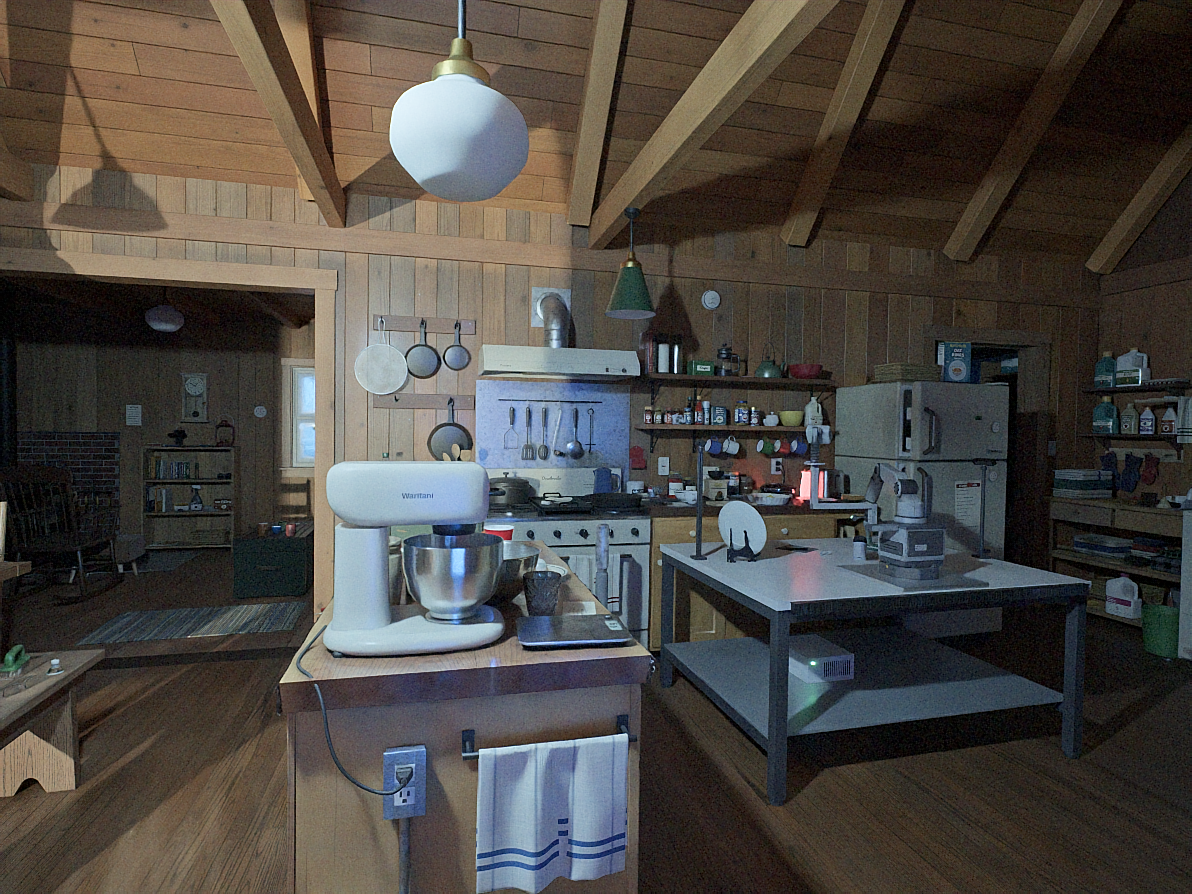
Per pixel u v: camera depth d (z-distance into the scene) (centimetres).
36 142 331.5
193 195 356.0
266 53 198.4
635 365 373.8
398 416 385.6
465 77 119.7
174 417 688.8
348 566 120.7
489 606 139.0
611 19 327.2
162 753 262.5
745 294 438.4
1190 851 209.8
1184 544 382.8
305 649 118.6
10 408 596.5
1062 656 393.2
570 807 114.0
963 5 363.6
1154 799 239.6
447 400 387.5
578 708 119.5
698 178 405.6
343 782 109.8
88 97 322.7
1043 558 504.3
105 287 575.0
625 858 122.6
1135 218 471.1
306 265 371.0
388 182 375.0
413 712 112.3
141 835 210.2
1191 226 451.1
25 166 331.0
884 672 299.1
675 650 324.8
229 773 248.2
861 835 215.7
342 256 375.6
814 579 262.9
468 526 127.6
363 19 320.1
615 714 121.3
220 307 666.0
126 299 629.9
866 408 414.6
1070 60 382.3
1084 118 423.3
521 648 122.5
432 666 112.7
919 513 262.8
